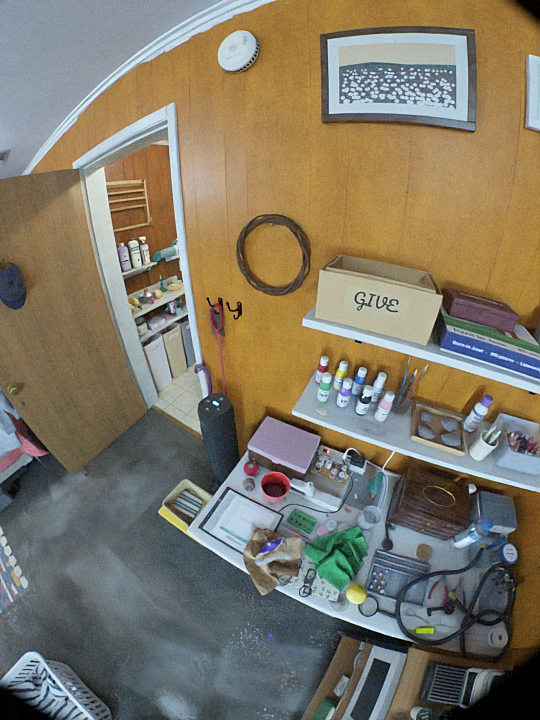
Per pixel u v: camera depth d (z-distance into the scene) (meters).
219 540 0.660
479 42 0.169
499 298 0.418
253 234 0.722
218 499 0.794
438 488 0.608
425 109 0.315
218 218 0.758
